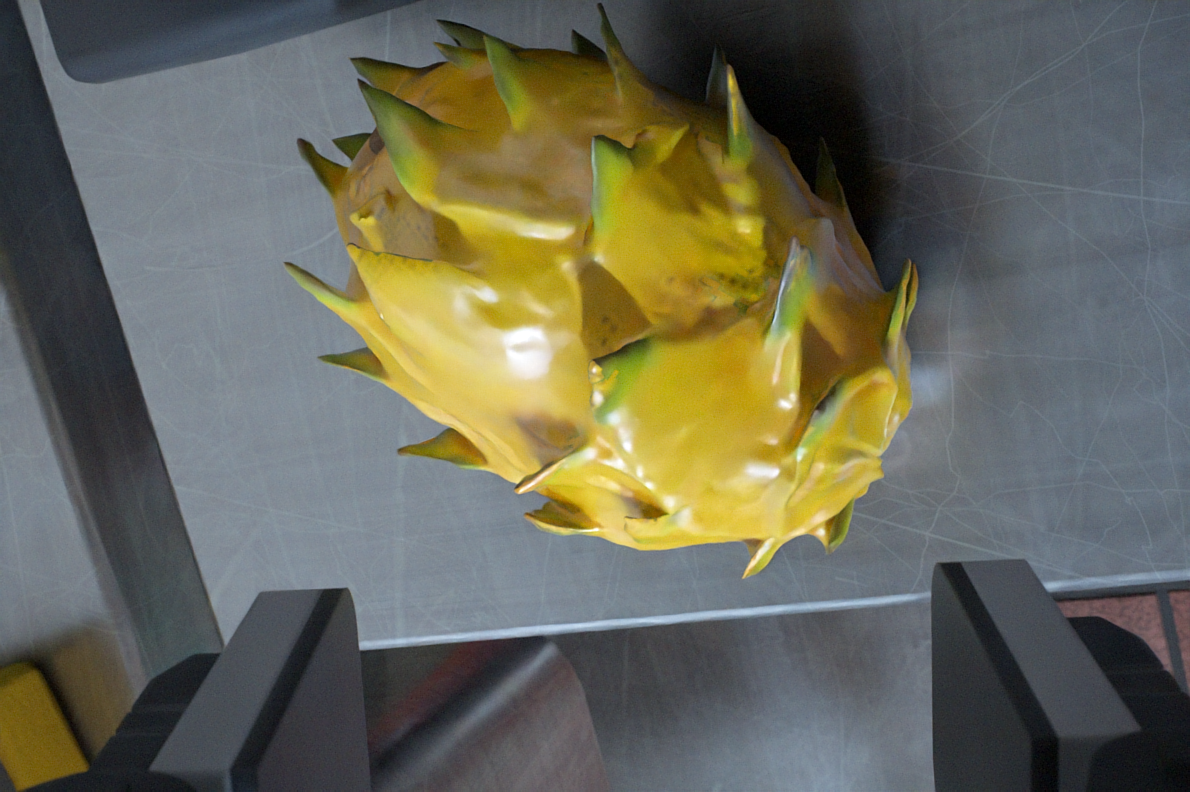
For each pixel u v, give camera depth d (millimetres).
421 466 407
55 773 470
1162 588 1285
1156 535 338
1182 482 333
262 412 422
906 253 343
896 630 1202
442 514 408
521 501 398
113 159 419
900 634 1202
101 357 469
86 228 471
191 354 426
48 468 458
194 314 423
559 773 727
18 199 452
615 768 1336
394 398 405
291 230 403
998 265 336
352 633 143
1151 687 123
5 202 448
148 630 471
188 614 485
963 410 347
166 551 481
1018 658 119
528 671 729
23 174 454
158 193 417
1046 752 107
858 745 1241
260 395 421
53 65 419
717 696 1279
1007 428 345
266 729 113
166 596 478
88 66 320
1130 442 335
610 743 1331
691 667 1281
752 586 379
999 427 345
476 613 412
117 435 471
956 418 348
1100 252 327
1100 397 335
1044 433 342
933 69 331
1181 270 322
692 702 1289
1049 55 321
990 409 345
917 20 329
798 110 344
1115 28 315
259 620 134
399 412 405
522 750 705
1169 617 1289
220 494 435
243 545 437
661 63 353
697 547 382
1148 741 103
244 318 416
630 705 1313
